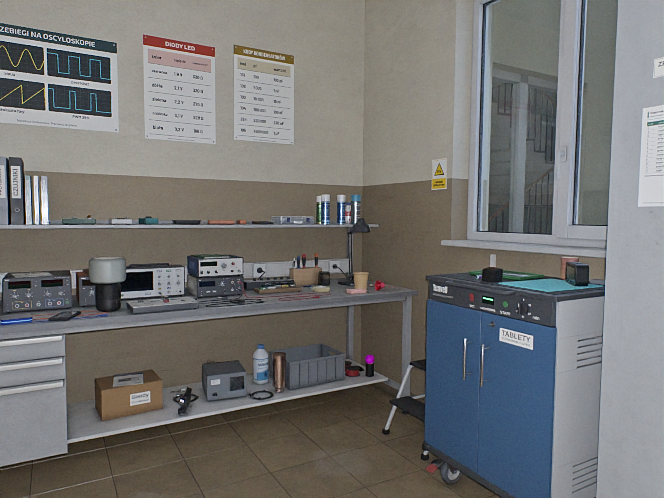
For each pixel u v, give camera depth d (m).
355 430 2.842
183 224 2.764
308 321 3.512
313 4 3.383
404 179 3.236
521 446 1.812
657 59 1.463
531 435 1.772
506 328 1.857
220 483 2.271
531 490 1.779
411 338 3.213
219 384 2.789
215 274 2.717
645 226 1.503
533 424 1.764
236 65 3.135
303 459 2.500
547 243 2.458
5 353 2.018
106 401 2.511
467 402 2.043
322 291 2.930
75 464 2.435
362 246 3.694
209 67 3.052
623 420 1.577
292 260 3.420
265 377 3.082
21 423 2.061
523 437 1.803
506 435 1.871
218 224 2.867
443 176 2.911
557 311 1.690
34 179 2.403
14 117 2.568
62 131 2.684
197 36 3.010
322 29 3.429
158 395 2.656
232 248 3.200
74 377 2.786
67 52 2.669
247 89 3.181
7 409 2.033
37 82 2.609
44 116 2.634
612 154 1.585
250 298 2.695
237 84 3.146
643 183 1.505
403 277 3.271
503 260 2.542
